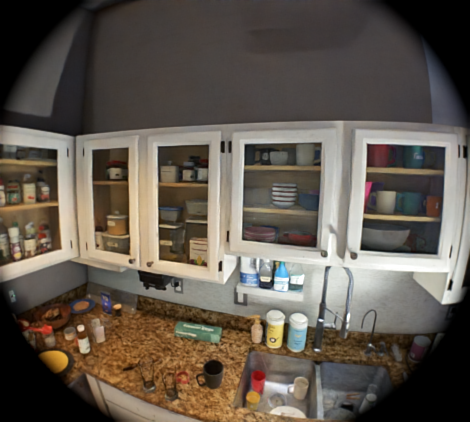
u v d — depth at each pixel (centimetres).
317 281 122.7
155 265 112.1
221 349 118.4
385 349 103.5
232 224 99.3
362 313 117.1
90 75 154.5
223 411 80.0
